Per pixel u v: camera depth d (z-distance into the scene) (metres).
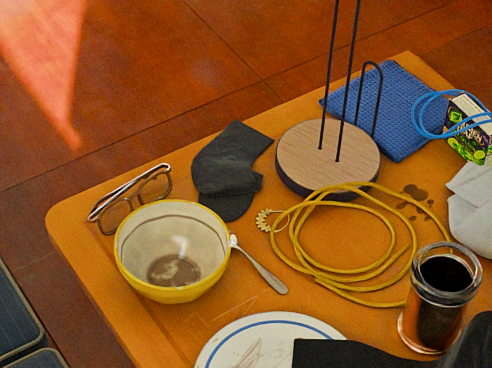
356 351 1.122
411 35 2.680
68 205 1.282
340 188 1.277
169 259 1.215
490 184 1.314
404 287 1.211
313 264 1.226
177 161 1.341
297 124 1.365
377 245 1.254
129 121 2.419
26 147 2.350
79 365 1.952
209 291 1.198
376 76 1.454
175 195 1.300
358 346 1.127
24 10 2.704
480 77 2.575
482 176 1.320
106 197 1.265
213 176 1.313
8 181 2.275
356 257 1.241
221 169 1.318
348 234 1.265
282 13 2.723
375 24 2.706
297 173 1.302
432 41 2.667
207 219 1.195
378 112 1.403
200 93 2.494
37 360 1.454
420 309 1.096
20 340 1.477
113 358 1.966
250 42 2.634
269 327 1.146
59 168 2.307
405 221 1.277
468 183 1.316
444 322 1.097
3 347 1.466
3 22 2.666
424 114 1.403
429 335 1.118
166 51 2.599
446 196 1.314
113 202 1.235
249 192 1.303
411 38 2.672
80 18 2.684
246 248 1.245
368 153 1.331
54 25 2.661
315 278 1.217
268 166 1.340
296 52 2.613
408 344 1.146
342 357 1.119
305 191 1.290
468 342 1.057
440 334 1.114
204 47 2.615
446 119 1.362
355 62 2.595
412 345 1.144
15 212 2.213
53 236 1.247
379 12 2.743
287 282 1.211
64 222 1.263
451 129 1.320
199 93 2.494
